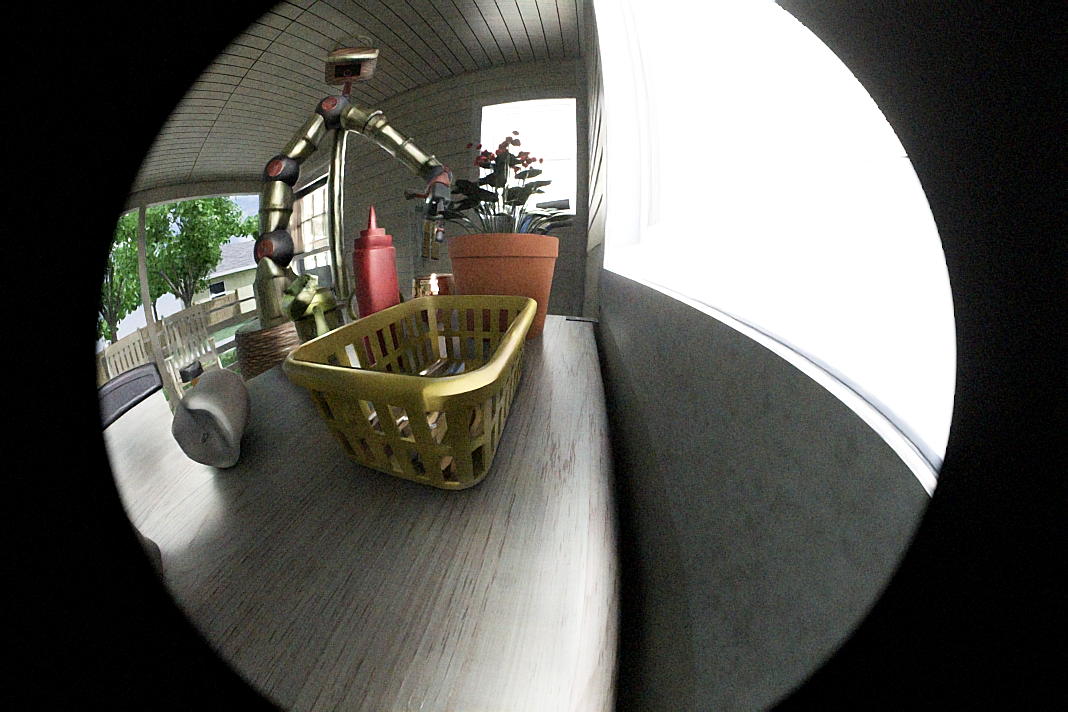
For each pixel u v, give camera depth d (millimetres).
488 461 144
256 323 416
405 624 61
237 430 114
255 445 137
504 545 108
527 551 105
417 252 1580
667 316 117
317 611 51
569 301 1514
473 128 1177
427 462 121
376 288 248
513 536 114
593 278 719
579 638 61
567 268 1438
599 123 458
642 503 123
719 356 66
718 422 62
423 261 1600
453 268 375
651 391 134
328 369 96
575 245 1377
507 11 472
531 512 129
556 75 939
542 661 52
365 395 94
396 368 230
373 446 125
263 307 413
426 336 286
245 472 108
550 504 134
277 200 360
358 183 1440
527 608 76
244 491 93
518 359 223
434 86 1057
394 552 96
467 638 61
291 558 70
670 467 91
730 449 53
